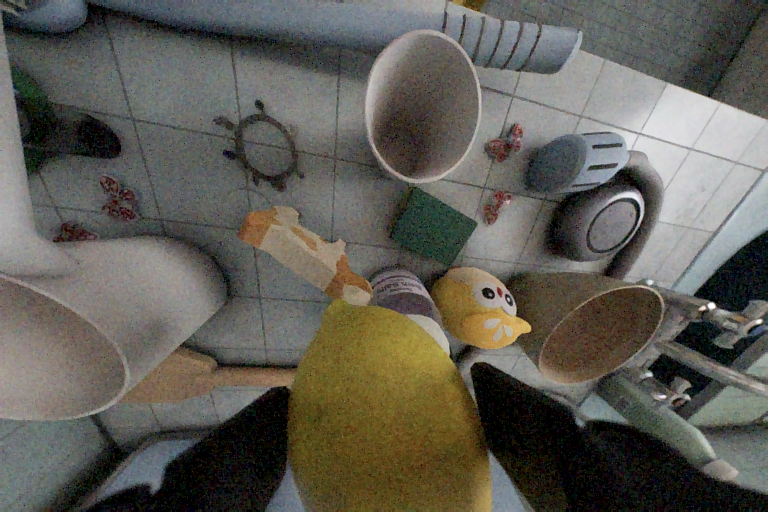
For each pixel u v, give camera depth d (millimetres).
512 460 54
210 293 209
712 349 805
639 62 736
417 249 221
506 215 251
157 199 198
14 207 88
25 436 237
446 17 132
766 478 473
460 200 236
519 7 634
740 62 750
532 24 135
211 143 185
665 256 312
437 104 138
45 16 131
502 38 136
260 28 143
